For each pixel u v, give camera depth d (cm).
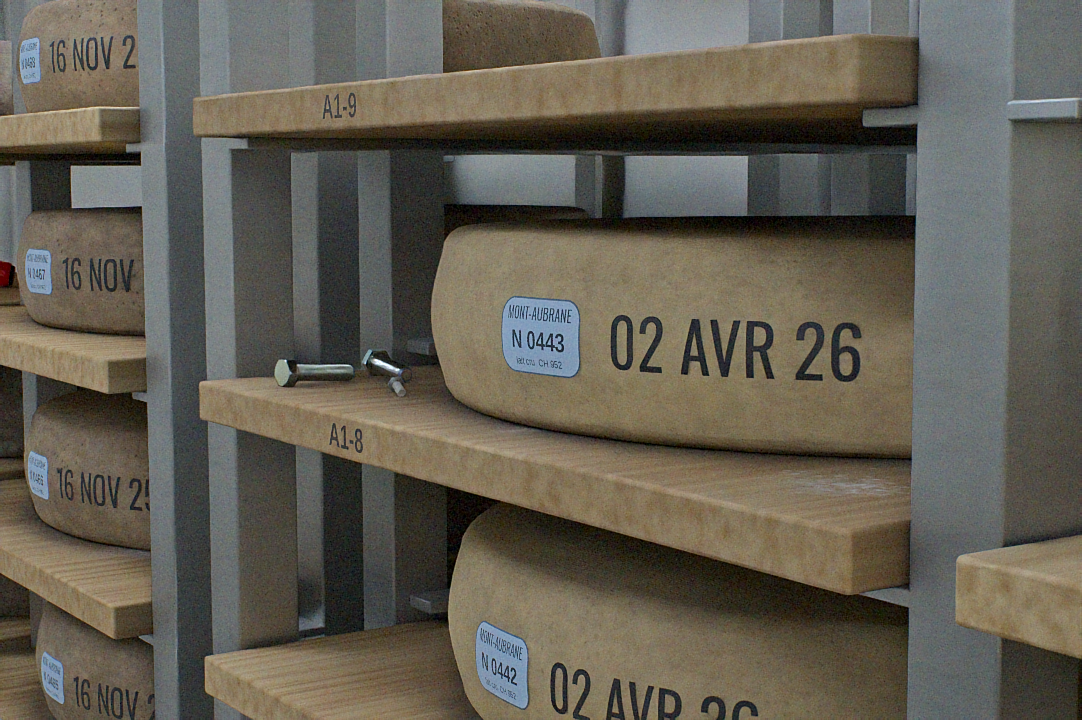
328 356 147.0
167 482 140.9
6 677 195.7
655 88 81.5
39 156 201.7
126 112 141.6
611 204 210.3
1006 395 69.6
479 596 109.5
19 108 205.7
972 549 71.3
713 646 94.7
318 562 148.8
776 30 172.2
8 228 396.5
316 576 149.2
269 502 131.8
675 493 82.1
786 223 120.0
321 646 131.6
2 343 164.0
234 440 129.9
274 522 132.1
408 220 136.4
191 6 137.9
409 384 124.5
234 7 127.1
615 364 94.7
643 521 84.2
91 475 166.0
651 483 84.0
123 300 161.7
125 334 164.1
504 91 91.9
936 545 72.9
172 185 138.2
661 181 202.1
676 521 82.1
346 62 145.8
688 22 196.5
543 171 221.6
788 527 75.7
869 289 88.8
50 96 168.4
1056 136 69.9
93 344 155.3
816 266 89.7
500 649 105.6
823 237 92.2
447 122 96.9
